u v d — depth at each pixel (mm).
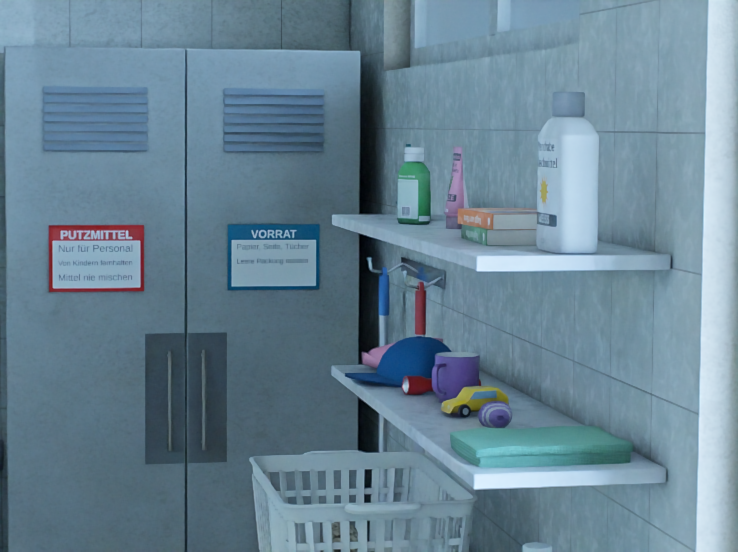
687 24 2641
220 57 4679
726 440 2619
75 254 4647
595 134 2693
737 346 2611
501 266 2659
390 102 4730
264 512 3645
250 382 4763
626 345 2918
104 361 4687
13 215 4613
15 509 4675
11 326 4635
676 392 2698
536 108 3409
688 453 2652
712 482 2621
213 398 4748
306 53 4720
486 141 3772
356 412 4824
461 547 3392
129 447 4718
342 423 4819
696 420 2620
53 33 5133
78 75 4615
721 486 2624
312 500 3822
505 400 3234
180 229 4696
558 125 2703
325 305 4784
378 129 4889
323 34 5278
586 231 2696
